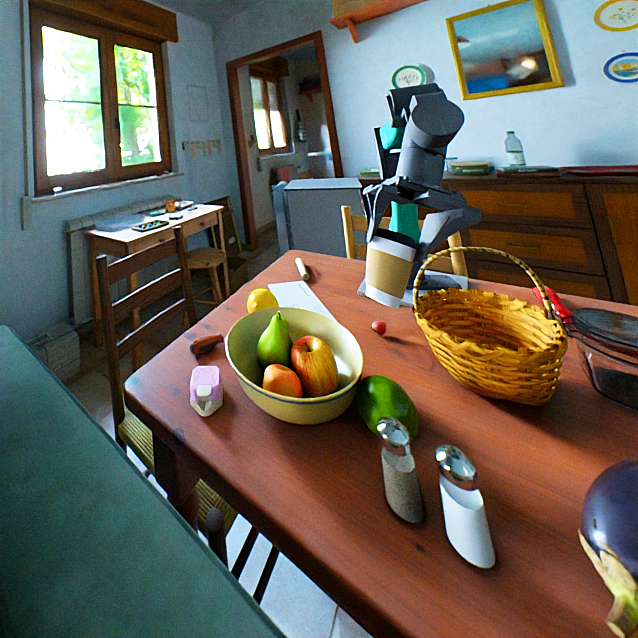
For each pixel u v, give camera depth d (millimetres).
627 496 264
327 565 288
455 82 2042
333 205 1711
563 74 1718
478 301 545
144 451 704
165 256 1068
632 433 376
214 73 3478
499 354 405
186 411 471
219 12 3253
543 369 397
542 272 1468
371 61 2397
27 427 420
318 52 2684
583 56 1671
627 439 369
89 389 1462
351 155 2483
